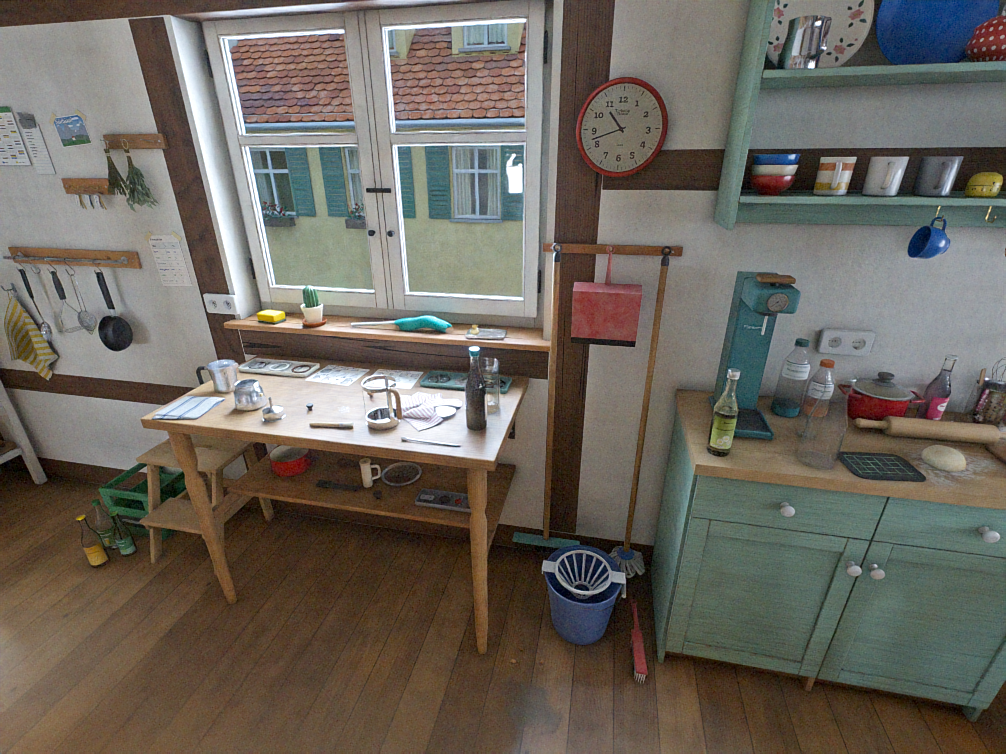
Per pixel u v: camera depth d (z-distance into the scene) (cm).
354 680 169.4
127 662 175.8
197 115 178.0
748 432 145.9
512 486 213.4
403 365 200.0
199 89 177.9
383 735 153.1
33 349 241.4
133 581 209.7
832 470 131.9
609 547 215.5
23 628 188.7
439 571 214.2
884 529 133.7
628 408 186.8
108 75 177.0
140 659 176.8
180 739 152.3
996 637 140.7
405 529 237.3
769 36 129.0
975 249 143.0
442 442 145.7
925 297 150.7
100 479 271.3
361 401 170.7
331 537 233.8
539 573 212.9
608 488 203.3
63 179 196.5
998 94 128.2
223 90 179.9
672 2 134.8
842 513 134.4
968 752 148.2
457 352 192.4
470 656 177.4
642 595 202.0
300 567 216.6
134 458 258.4
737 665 172.8
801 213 147.1
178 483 254.6
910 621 144.6
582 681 168.8
